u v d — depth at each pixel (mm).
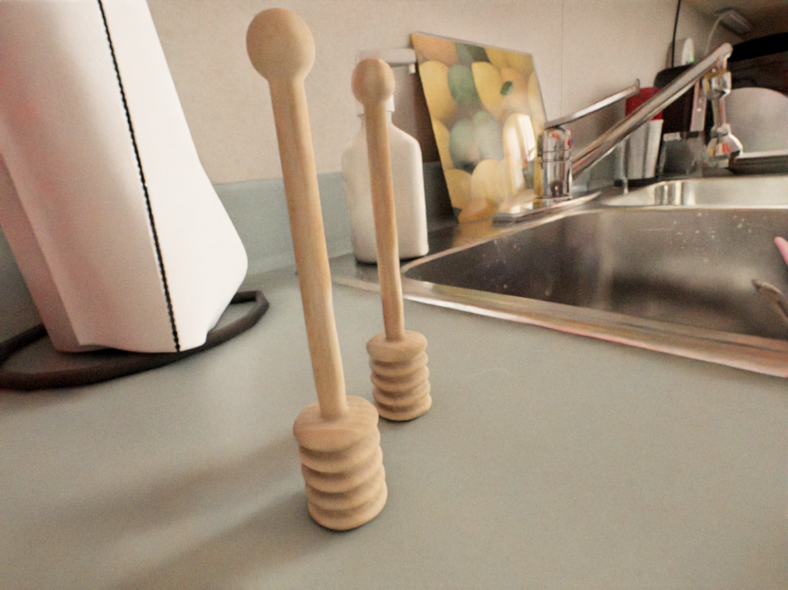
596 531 91
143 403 168
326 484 94
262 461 125
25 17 159
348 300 275
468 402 144
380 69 110
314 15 427
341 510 95
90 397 179
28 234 198
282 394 163
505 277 454
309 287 87
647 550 85
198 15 355
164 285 225
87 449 141
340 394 95
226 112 383
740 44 1334
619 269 540
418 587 83
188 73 357
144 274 183
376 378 138
